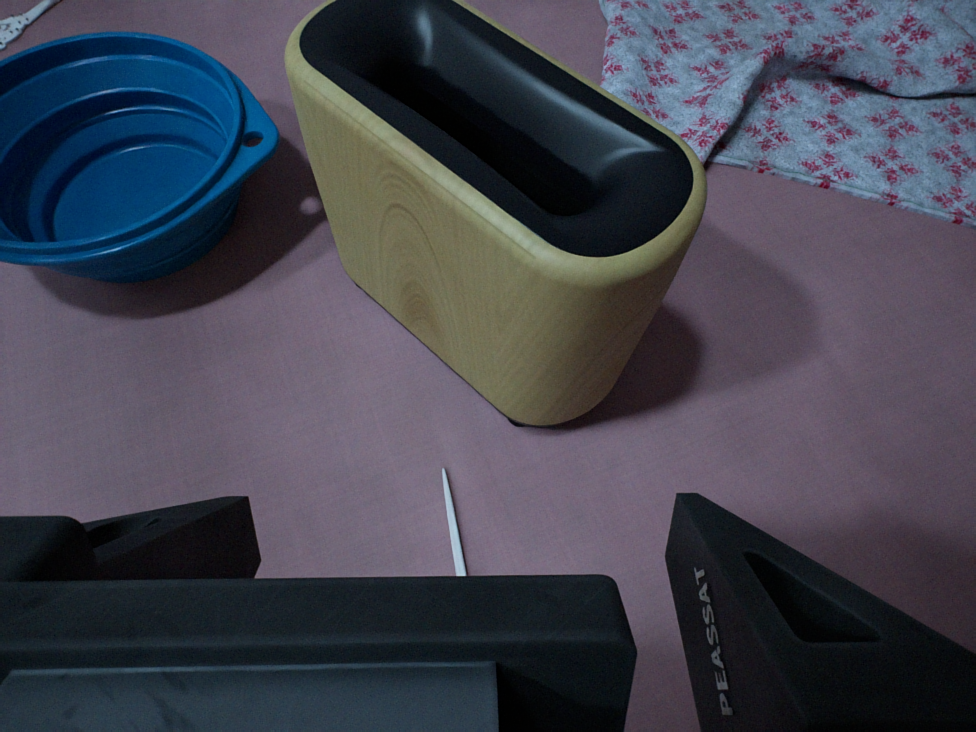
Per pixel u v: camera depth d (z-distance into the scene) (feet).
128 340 1.134
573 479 1.041
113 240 0.971
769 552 0.301
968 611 0.965
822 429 1.105
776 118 1.481
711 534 0.314
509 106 0.776
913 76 1.513
